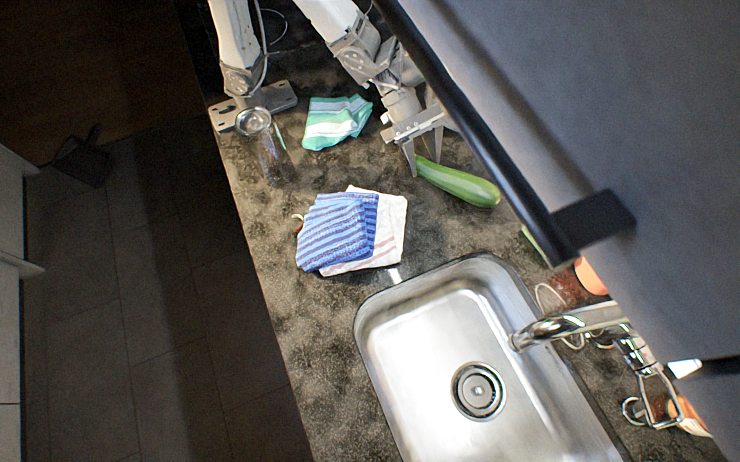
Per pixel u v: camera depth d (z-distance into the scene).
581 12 0.144
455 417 0.761
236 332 1.531
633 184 0.152
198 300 1.593
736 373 0.143
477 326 0.837
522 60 0.186
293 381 0.611
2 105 2.114
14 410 1.312
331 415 0.588
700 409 0.164
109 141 1.978
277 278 0.687
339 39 0.599
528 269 0.678
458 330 0.834
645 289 0.167
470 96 0.247
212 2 0.602
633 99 0.137
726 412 0.151
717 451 0.550
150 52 2.260
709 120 0.116
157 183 1.855
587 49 0.148
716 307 0.138
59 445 1.377
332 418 0.586
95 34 2.347
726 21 0.102
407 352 0.818
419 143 0.806
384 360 0.812
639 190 0.150
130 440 1.376
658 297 0.162
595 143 0.162
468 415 0.762
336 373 0.614
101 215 1.787
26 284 1.650
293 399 1.417
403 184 0.763
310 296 0.670
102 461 1.350
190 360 1.490
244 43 0.674
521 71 0.190
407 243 0.708
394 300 0.787
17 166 1.763
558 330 0.382
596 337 0.603
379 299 0.729
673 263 0.148
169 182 1.855
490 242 0.703
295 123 0.841
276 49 0.945
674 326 0.160
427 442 0.744
